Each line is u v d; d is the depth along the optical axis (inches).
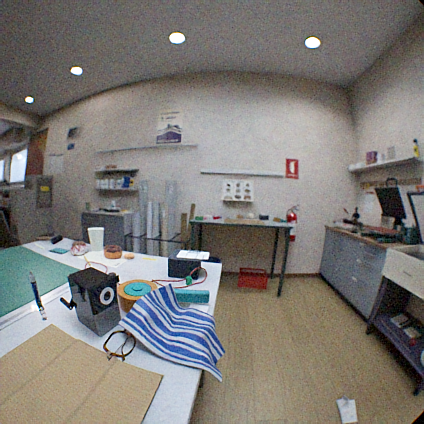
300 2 32.16
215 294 19.99
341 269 68.97
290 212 94.66
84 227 98.12
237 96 94.49
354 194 86.82
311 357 35.89
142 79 101.97
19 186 77.88
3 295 9.75
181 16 49.60
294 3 33.78
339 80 76.23
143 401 5.73
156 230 99.13
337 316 52.77
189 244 104.97
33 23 24.12
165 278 23.53
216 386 30.44
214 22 53.60
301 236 94.38
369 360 25.33
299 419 16.50
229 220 84.20
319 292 74.89
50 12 24.15
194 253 26.41
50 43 43.24
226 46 70.78
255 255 99.34
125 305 14.33
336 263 74.62
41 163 124.01
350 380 21.97
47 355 6.40
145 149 105.51
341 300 63.52
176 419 4.96
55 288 15.43
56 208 122.63
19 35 25.02
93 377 6.41
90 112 111.36
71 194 118.19
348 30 35.93
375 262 45.50
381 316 36.20
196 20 52.51
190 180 102.34
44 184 81.80
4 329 6.15
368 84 58.40
